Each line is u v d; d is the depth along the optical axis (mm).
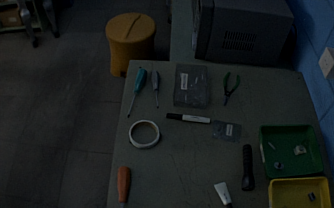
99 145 1621
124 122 799
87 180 1469
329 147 740
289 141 772
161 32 2338
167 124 801
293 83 933
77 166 1521
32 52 2144
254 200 657
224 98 860
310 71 906
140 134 776
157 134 757
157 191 669
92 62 2076
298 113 846
